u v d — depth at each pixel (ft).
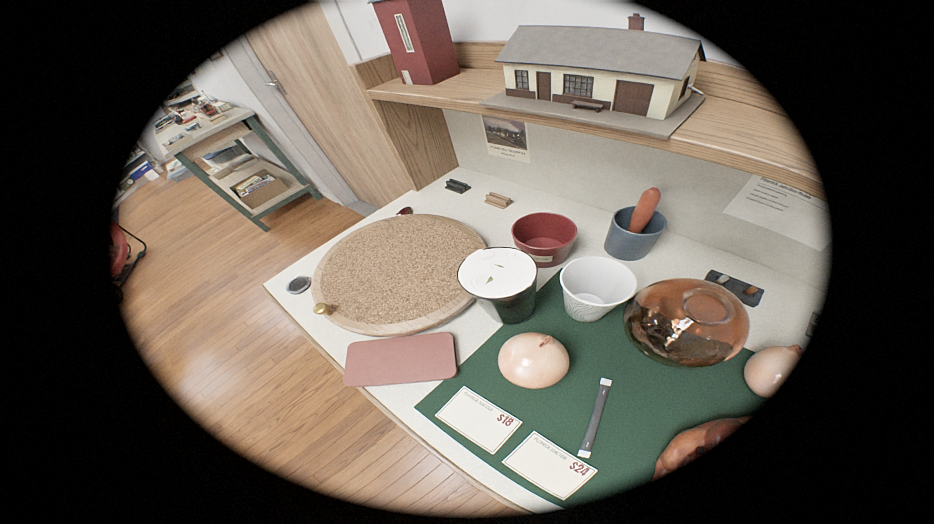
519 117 1.062
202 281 5.725
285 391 3.884
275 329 4.655
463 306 1.377
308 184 6.629
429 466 3.031
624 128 0.822
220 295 5.368
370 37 1.805
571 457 0.949
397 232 1.775
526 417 1.082
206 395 3.922
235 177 7.574
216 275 5.784
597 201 1.777
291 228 6.472
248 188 6.178
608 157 1.470
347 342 1.431
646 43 0.722
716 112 0.852
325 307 1.374
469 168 2.314
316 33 2.576
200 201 8.203
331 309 1.453
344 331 1.477
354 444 3.293
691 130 0.790
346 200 6.618
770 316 1.184
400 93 1.351
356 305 1.448
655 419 0.996
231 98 5.265
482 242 1.625
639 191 1.524
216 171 7.590
